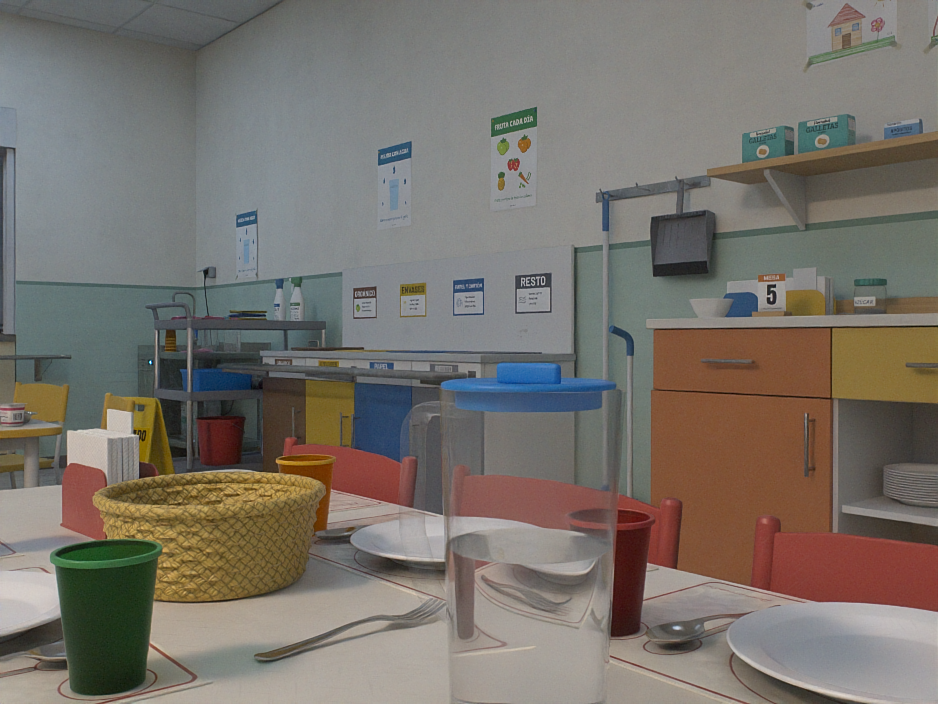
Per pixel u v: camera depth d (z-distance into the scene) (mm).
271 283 5768
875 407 2560
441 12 4452
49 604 809
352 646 743
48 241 5987
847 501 2464
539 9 3938
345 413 4151
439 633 777
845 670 662
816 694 635
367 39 4941
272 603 865
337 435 4204
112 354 6256
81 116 6115
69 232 6071
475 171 4264
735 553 2647
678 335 2798
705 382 2724
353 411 4101
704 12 3296
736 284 2999
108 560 623
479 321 4181
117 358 6278
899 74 2762
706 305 2798
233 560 866
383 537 1082
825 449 2435
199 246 6586
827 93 2939
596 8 3690
